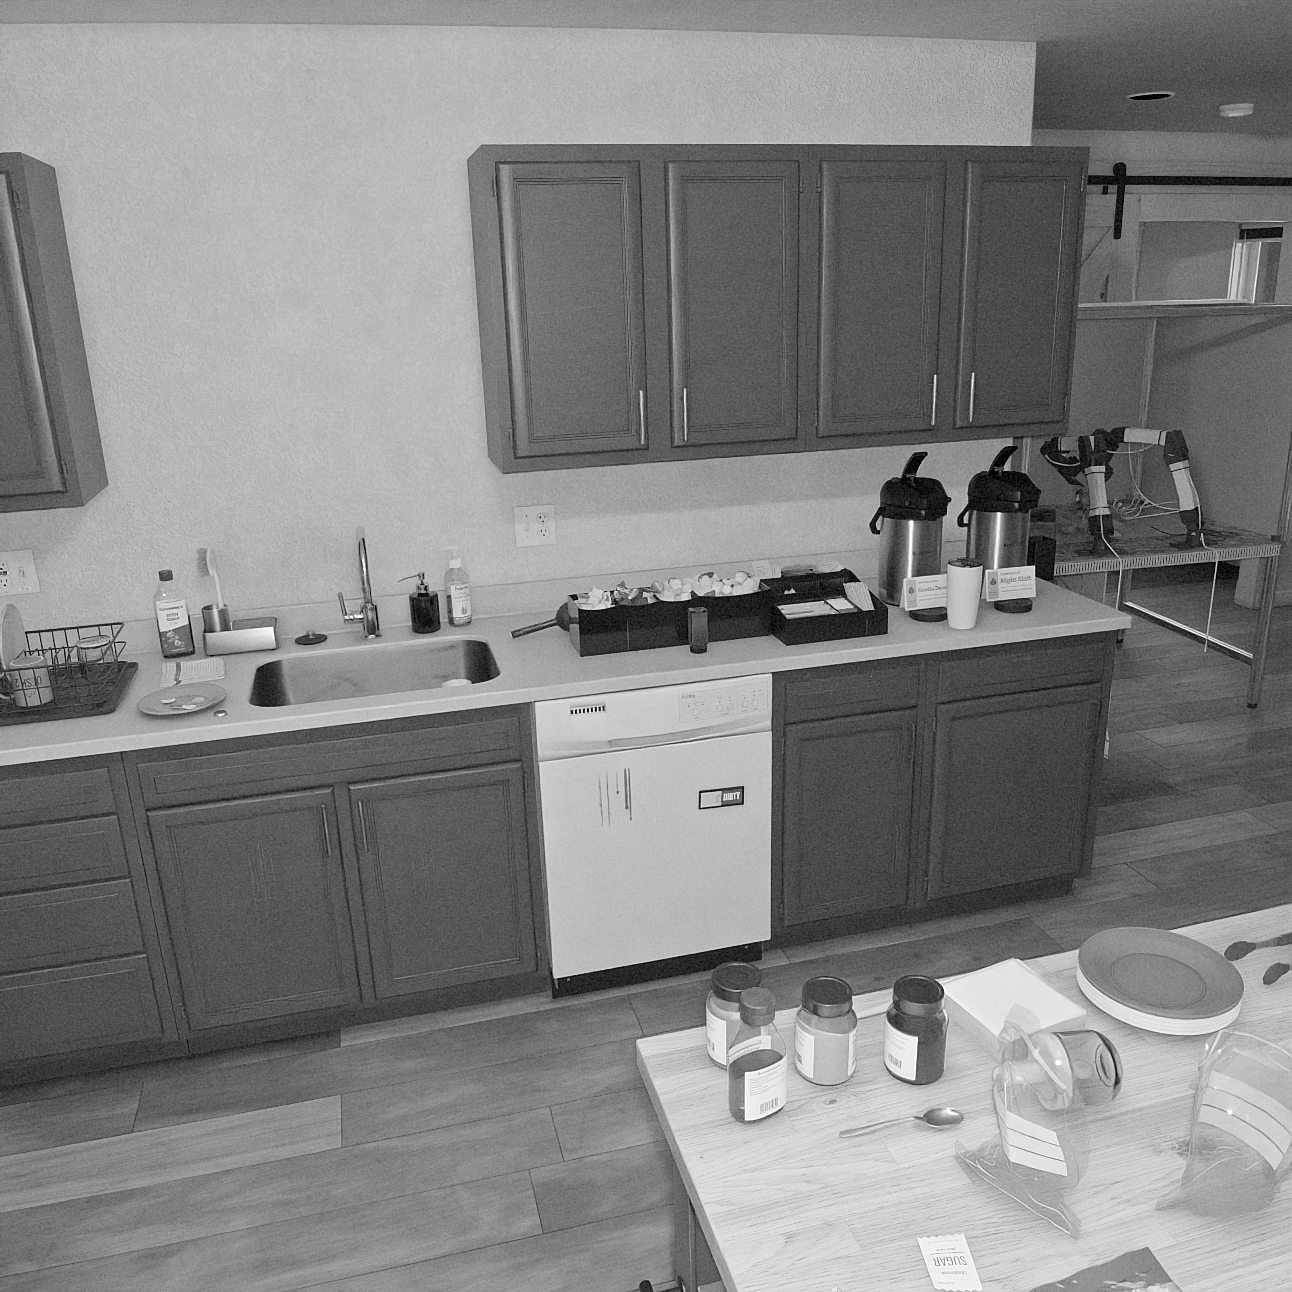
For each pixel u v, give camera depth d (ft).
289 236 8.995
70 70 8.252
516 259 8.492
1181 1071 4.126
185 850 8.205
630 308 8.829
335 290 9.208
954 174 9.255
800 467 10.757
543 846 8.999
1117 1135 3.830
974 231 9.378
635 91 9.349
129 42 8.298
